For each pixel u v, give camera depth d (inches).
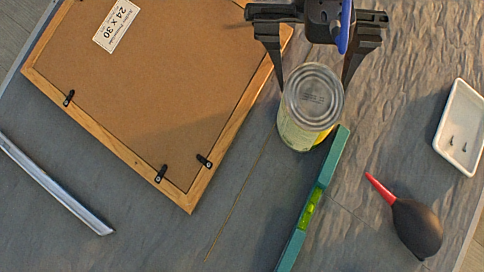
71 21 25.33
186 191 23.19
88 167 24.08
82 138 24.42
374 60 25.07
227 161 24.03
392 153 23.95
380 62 25.04
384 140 24.11
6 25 65.11
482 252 56.59
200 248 23.12
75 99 24.32
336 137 22.70
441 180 23.57
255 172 23.88
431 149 23.95
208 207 23.55
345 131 22.78
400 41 25.30
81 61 24.78
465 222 23.04
